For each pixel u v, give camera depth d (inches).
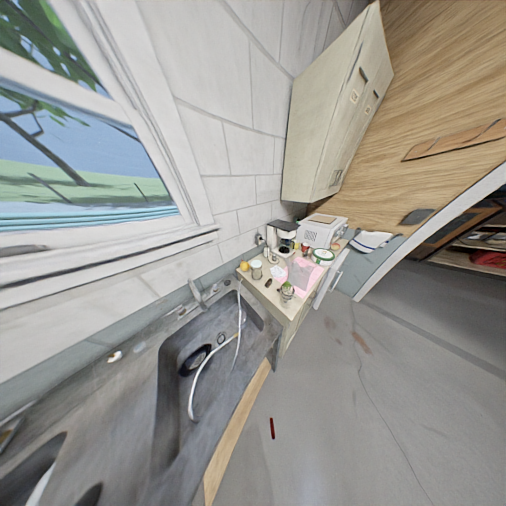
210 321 31.70
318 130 27.56
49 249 17.29
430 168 36.48
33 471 19.71
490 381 47.34
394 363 46.75
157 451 17.43
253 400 36.96
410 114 36.04
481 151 33.33
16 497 19.83
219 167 24.02
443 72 33.42
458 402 43.05
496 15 30.88
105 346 24.09
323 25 30.59
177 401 22.83
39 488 19.66
